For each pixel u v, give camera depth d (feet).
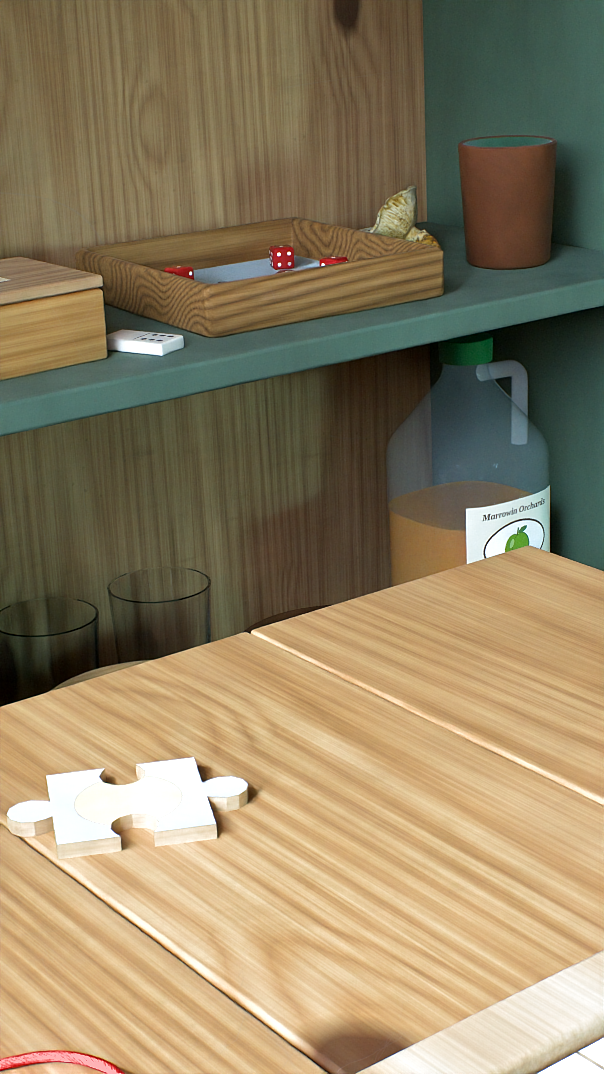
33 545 4.706
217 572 5.070
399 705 2.207
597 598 2.498
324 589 5.310
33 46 4.383
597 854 1.840
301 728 2.148
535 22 4.689
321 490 5.217
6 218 4.447
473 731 2.121
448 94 5.013
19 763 2.092
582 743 2.079
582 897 1.764
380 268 4.108
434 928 1.722
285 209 4.919
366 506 5.329
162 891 1.808
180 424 4.883
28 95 4.405
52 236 4.531
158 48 4.581
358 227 5.076
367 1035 1.565
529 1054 1.445
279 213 4.910
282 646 2.391
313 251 4.600
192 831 1.897
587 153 4.645
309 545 5.239
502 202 4.424
